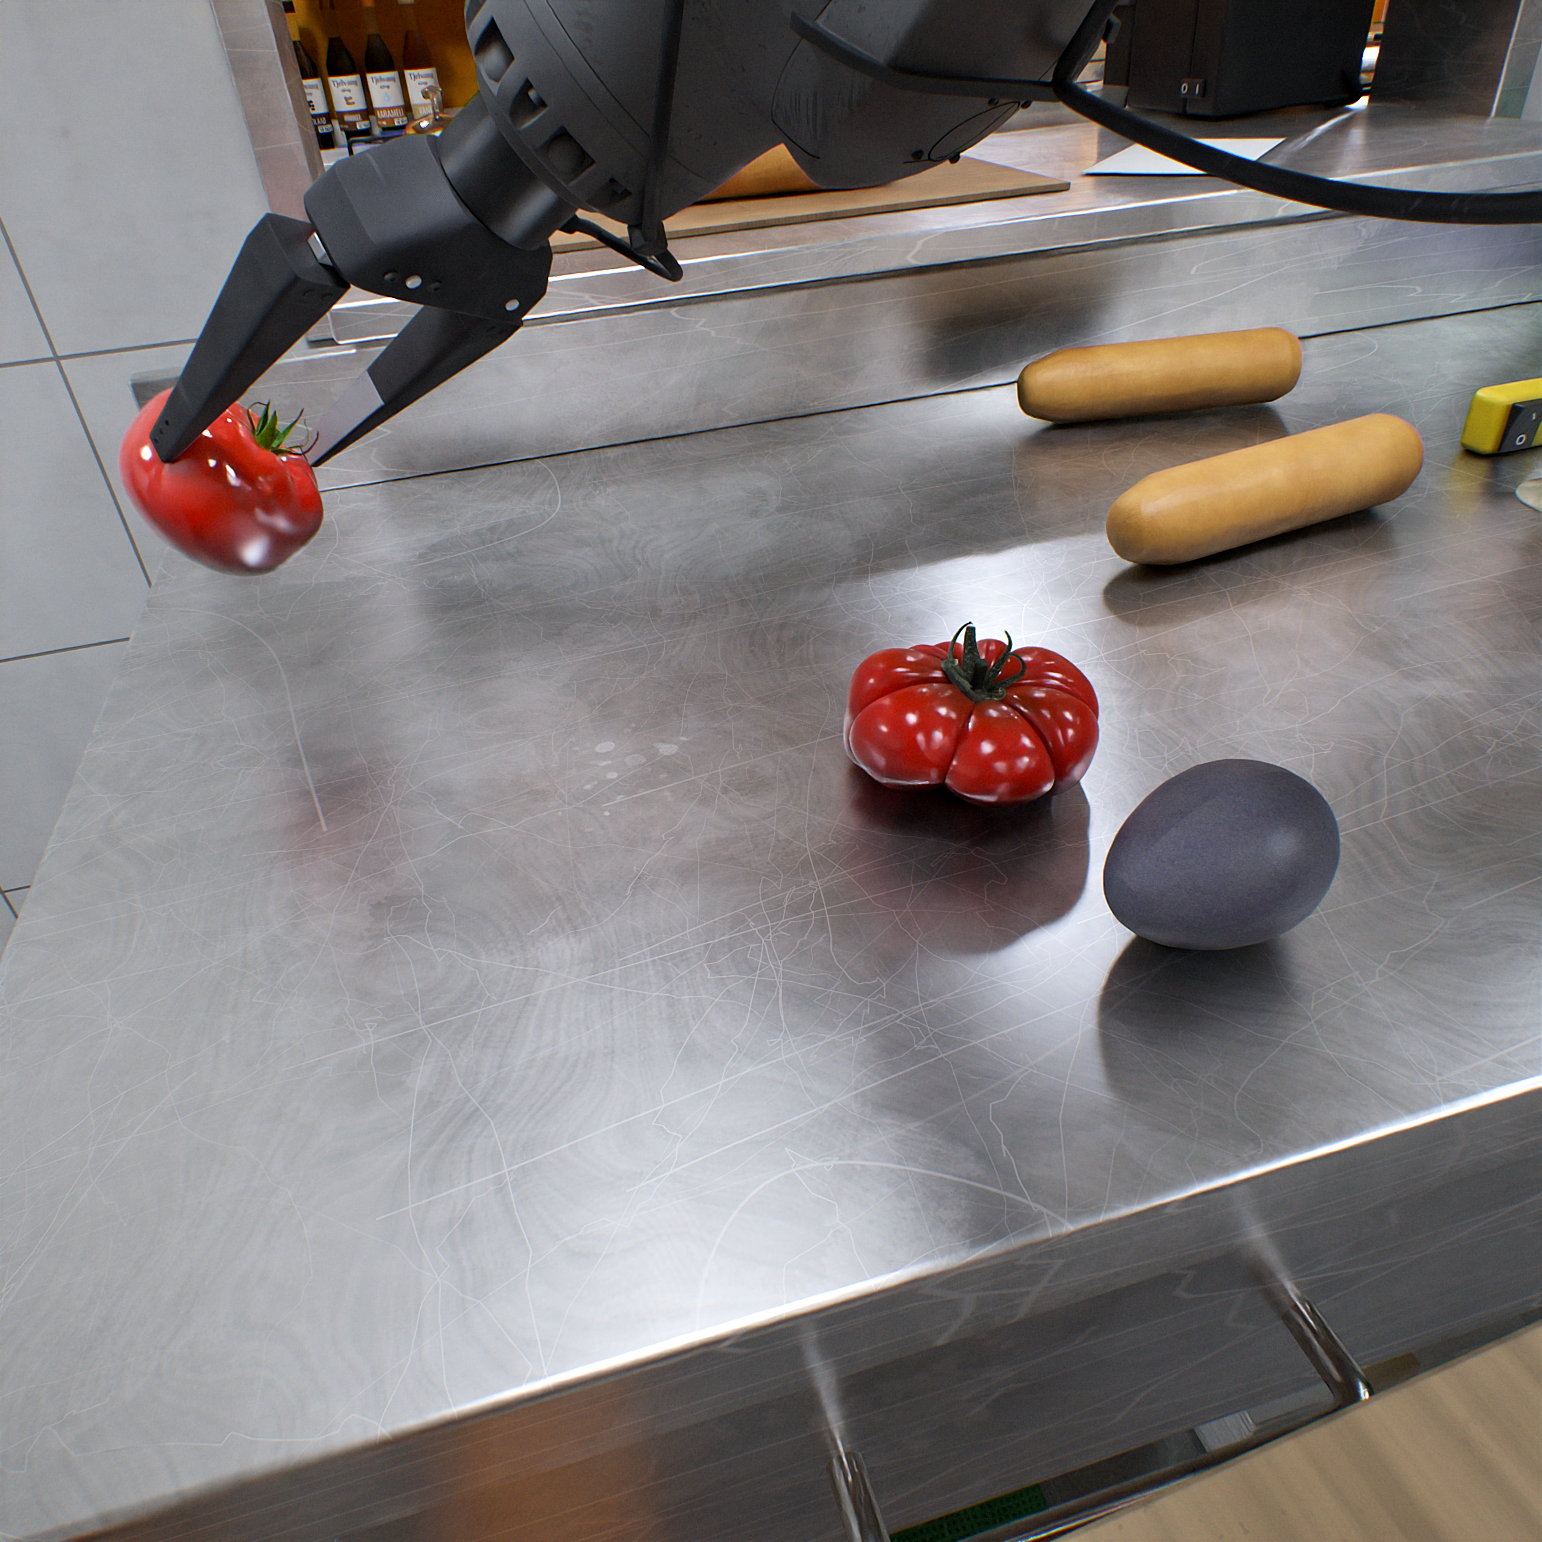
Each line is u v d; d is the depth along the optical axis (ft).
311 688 1.816
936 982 1.200
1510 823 1.348
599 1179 1.029
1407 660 1.662
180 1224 1.020
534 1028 1.185
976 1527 2.694
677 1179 1.024
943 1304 0.965
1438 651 1.677
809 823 1.440
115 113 2.194
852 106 1.047
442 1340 0.915
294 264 1.287
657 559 2.135
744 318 2.598
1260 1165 0.997
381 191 1.287
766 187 2.503
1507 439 2.228
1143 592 1.893
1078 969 1.202
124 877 1.444
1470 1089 1.045
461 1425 0.870
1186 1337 1.194
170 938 1.341
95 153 2.220
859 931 1.272
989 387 2.856
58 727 2.823
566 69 1.136
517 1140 1.070
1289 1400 2.605
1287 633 1.750
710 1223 0.985
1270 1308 1.211
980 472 2.386
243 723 1.740
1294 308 2.962
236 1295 0.960
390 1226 1.004
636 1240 0.976
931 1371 1.082
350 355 2.419
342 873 1.420
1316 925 1.231
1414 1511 0.676
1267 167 0.829
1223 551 2.000
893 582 1.987
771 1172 1.023
